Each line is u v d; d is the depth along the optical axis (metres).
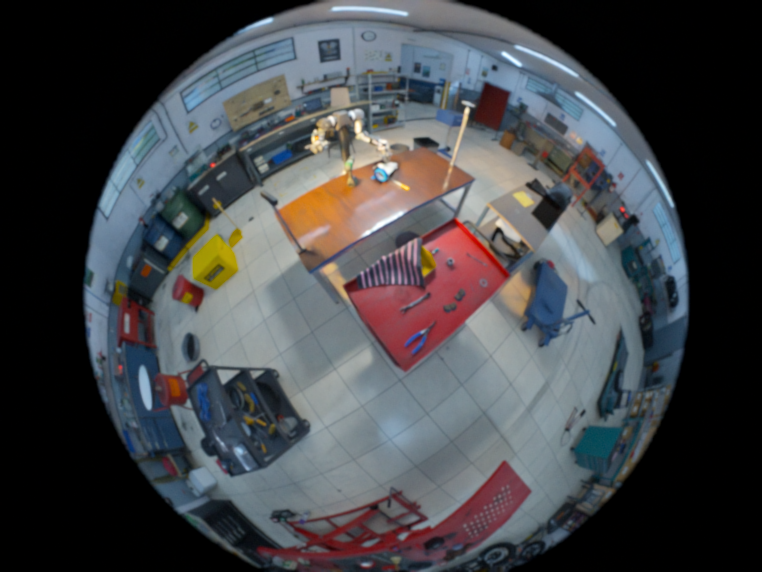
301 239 1.138
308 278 1.822
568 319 1.117
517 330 1.652
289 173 2.524
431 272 0.956
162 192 1.116
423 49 2.256
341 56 1.186
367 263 1.885
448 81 2.454
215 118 1.010
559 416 1.253
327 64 1.270
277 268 1.863
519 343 1.604
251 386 1.010
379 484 1.125
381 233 2.019
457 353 1.586
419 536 0.409
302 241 1.132
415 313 0.880
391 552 0.316
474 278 0.949
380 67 1.704
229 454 0.536
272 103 1.427
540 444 1.155
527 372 1.493
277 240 1.998
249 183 2.259
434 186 1.339
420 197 1.282
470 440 1.283
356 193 1.290
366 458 1.236
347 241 1.129
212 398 0.659
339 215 1.207
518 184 2.585
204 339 1.538
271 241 1.996
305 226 1.177
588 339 1.571
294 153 2.487
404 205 1.245
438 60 2.532
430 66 2.980
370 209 1.227
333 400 1.430
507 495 0.569
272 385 1.249
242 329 1.615
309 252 1.101
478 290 0.925
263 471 1.057
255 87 0.950
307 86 1.569
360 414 1.394
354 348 1.597
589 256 2.103
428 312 0.882
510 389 1.443
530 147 3.280
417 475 1.164
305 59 0.970
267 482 1.000
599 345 1.521
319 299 1.747
